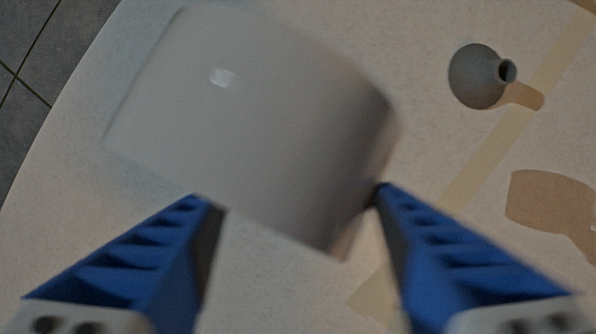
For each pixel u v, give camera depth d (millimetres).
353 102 101
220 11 100
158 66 102
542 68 413
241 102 92
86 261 70
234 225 433
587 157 432
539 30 407
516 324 50
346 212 106
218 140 91
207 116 92
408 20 403
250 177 91
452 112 420
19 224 427
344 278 445
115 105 409
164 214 95
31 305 54
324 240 102
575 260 453
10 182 1285
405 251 84
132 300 67
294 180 95
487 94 390
